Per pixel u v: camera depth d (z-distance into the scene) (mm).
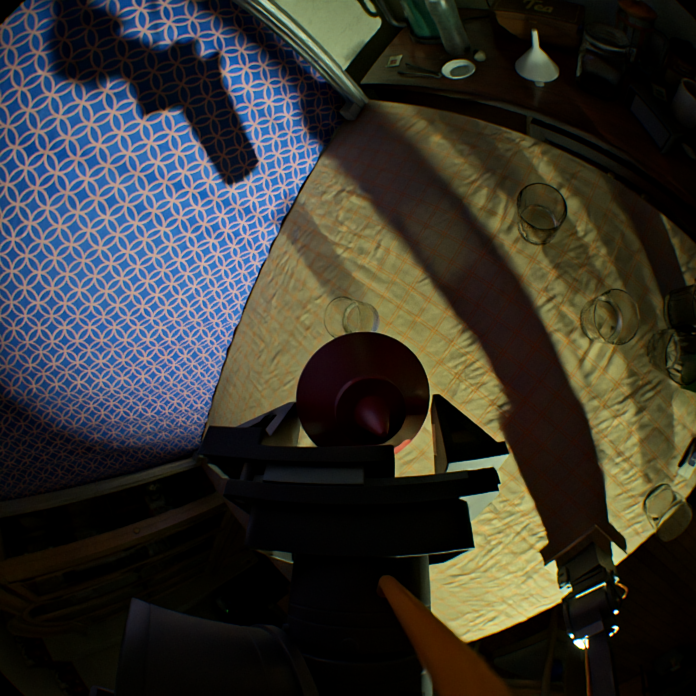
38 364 335
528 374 393
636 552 645
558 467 356
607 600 163
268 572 2003
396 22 406
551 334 370
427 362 491
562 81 284
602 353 319
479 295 435
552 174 336
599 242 307
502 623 365
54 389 390
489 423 430
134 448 715
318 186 617
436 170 457
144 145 309
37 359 331
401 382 137
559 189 334
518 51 316
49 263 283
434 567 475
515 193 381
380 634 50
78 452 513
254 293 749
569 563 297
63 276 321
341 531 77
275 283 700
